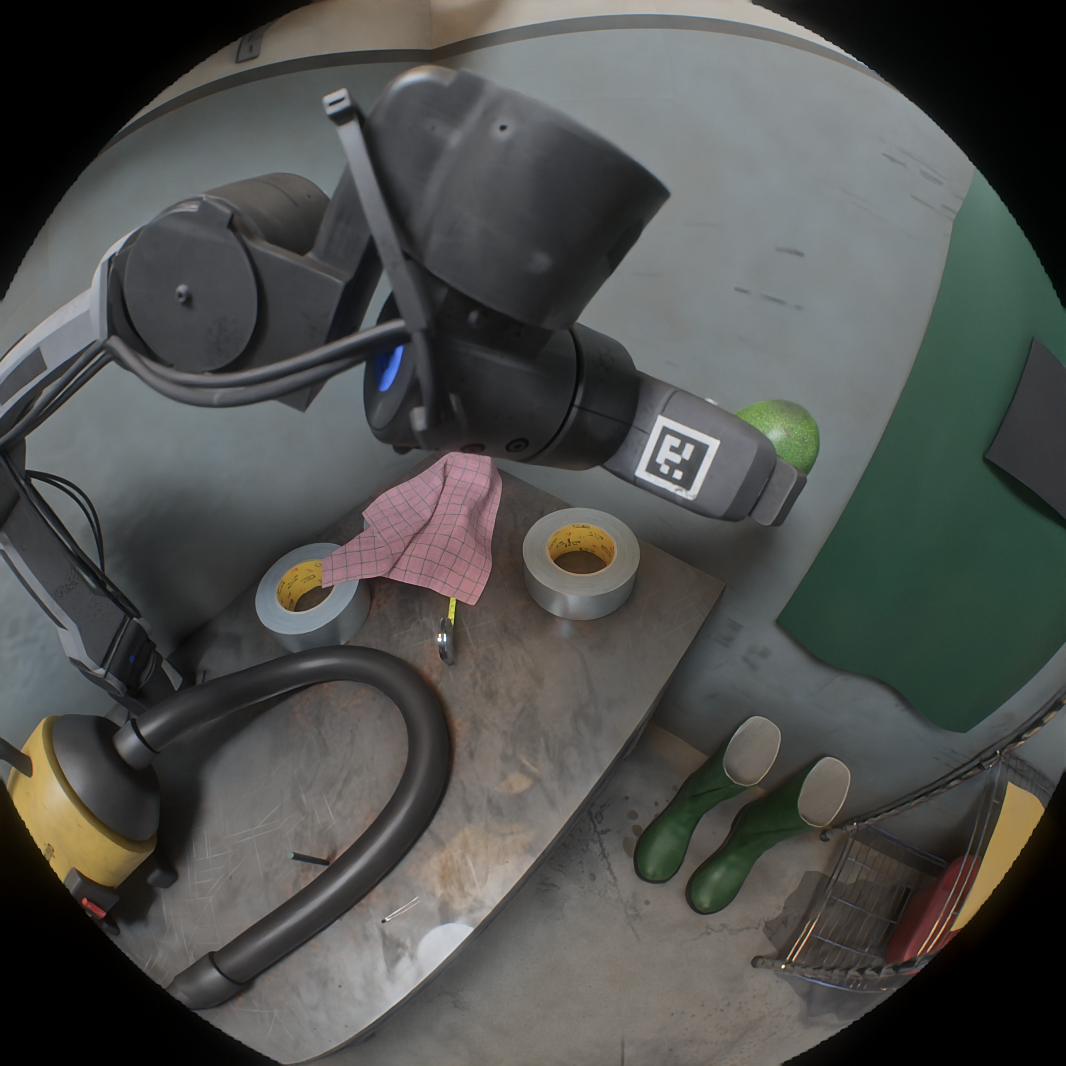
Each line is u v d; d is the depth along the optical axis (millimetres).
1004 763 378
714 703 835
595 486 693
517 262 90
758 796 903
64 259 198
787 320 366
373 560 515
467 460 610
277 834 343
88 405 299
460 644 492
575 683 456
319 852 335
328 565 506
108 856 203
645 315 464
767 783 886
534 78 332
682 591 530
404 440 129
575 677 461
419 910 305
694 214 356
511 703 443
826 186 260
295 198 103
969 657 353
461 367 115
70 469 305
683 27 211
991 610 316
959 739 457
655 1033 542
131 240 88
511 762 401
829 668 582
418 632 504
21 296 166
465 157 77
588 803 806
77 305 92
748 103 246
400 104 69
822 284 322
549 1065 498
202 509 462
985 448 252
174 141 221
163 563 442
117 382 317
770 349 396
